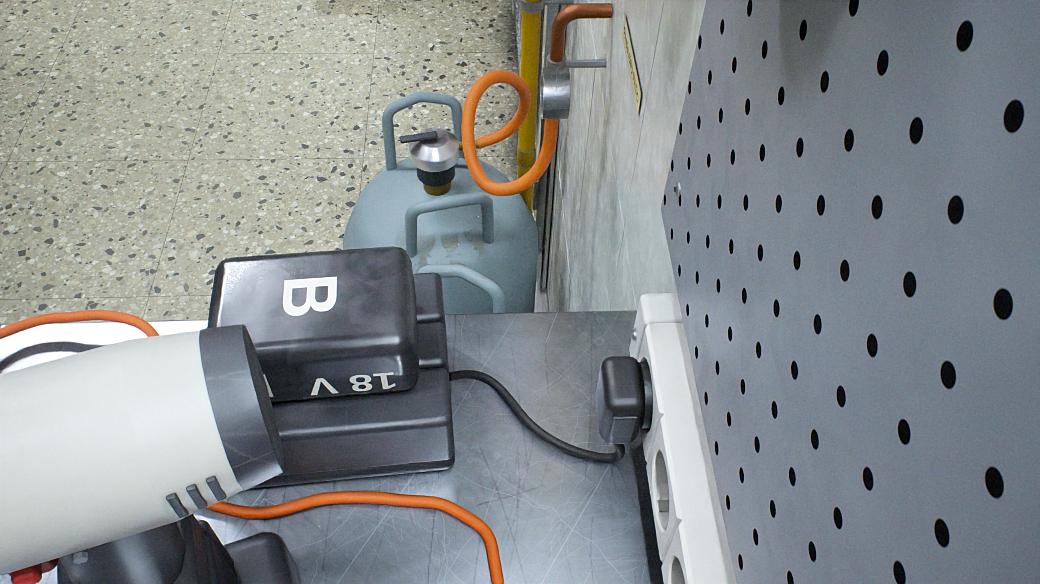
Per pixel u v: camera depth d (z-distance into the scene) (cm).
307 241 181.6
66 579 33.7
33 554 25.6
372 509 49.3
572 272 121.3
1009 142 16.4
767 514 30.8
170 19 229.7
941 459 19.0
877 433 22.0
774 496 30.0
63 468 24.7
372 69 218.4
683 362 43.7
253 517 48.4
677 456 40.4
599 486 50.4
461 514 48.5
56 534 25.4
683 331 44.9
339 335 43.4
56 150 197.2
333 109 208.4
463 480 50.5
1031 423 15.9
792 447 28.1
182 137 200.9
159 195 189.1
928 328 19.4
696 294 40.2
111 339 56.3
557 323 57.8
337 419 46.1
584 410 53.6
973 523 17.8
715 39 36.2
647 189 65.5
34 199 187.5
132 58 218.9
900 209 20.6
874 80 21.8
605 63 85.1
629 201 73.4
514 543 48.2
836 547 24.8
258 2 235.5
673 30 55.9
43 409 25.1
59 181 191.0
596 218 95.0
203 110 207.1
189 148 198.7
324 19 231.3
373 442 46.9
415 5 236.4
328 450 47.0
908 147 20.2
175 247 179.8
